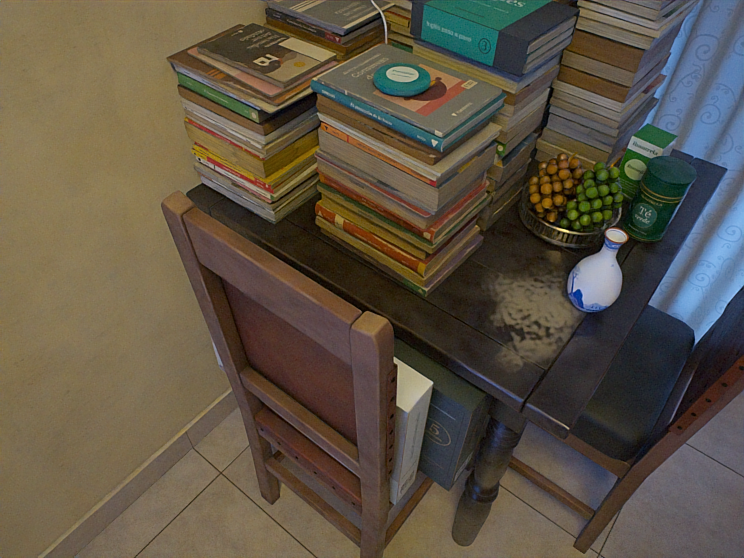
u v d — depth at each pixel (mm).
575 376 833
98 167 948
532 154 1217
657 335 1244
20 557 1246
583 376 833
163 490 1509
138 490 1475
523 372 835
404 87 766
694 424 961
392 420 782
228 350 985
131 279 1123
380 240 929
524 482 1551
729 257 1626
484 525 1470
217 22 1001
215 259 764
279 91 853
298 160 1010
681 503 1523
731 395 881
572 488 1543
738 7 1226
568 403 802
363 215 914
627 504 1517
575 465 1589
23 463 1125
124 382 1248
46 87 820
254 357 1019
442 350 860
